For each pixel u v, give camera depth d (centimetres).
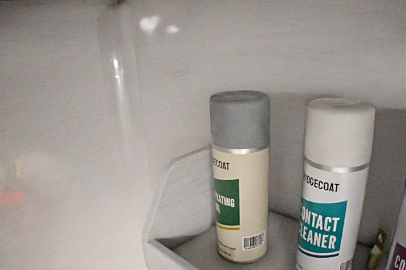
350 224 29.0
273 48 41.4
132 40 63.9
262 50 42.7
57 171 63.0
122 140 72.2
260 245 37.6
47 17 55.0
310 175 29.3
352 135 26.0
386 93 32.3
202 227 44.7
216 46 48.4
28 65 54.8
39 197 61.0
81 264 70.5
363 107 26.7
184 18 51.6
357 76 34.3
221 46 47.7
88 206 69.5
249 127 32.2
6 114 53.7
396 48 30.1
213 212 45.7
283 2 38.2
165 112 62.4
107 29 64.1
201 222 44.3
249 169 33.7
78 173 66.5
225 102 32.0
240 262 37.6
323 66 37.0
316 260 31.0
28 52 54.3
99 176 70.2
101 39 64.0
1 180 55.0
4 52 51.1
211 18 47.5
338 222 28.8
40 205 61.4
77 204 67.5
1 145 54.0
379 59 31.8
